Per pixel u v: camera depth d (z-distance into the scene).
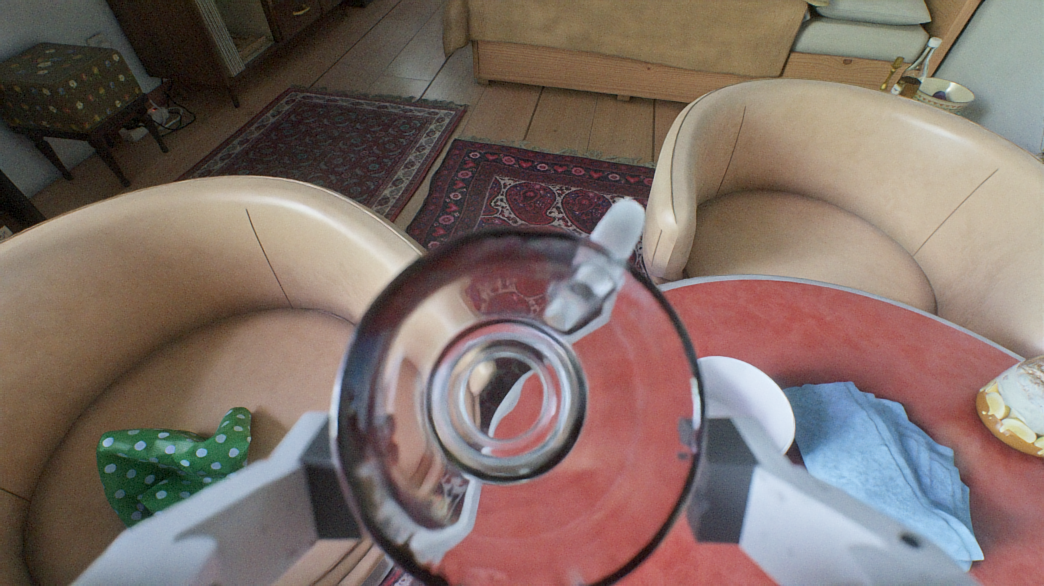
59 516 0.650
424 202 1.786
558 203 1.804
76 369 0.730
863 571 0.061
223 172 1.871
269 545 0.079
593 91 2.341
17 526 0.636
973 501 0.449
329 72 2.466
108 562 0.062
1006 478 0.464
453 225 1.704
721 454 0.085
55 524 0.644
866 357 0.553
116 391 0.775
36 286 0.659
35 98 1.529
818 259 1.029
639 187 1.880
